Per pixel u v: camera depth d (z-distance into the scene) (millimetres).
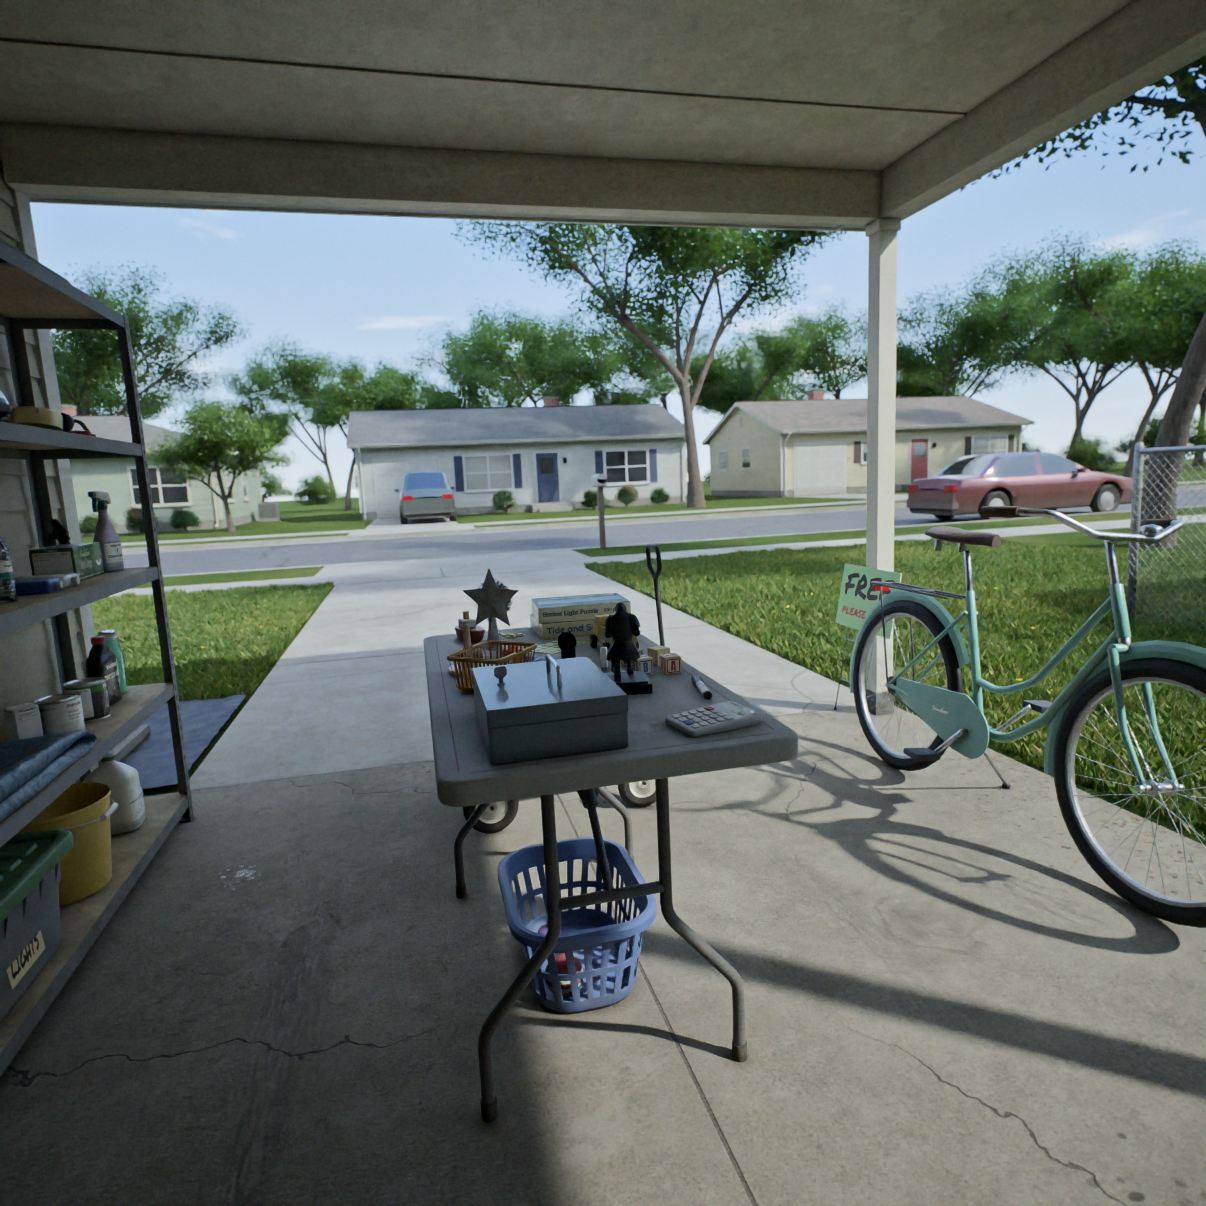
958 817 2621
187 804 2857
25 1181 1390
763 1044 1626
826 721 3672
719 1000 1766
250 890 2355
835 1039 1632
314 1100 1535
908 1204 1266
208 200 2850
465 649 1843
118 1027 1776
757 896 2189
